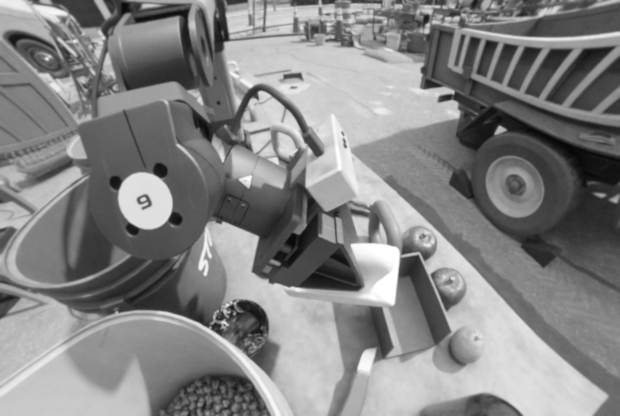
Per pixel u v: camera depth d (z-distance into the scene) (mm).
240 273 486
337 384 346
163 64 143
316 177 152
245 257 511
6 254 241
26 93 2381
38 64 5800
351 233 282
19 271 229
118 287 246
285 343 394
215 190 125
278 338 400
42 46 5630
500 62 1251
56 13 5697
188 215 110
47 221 299
